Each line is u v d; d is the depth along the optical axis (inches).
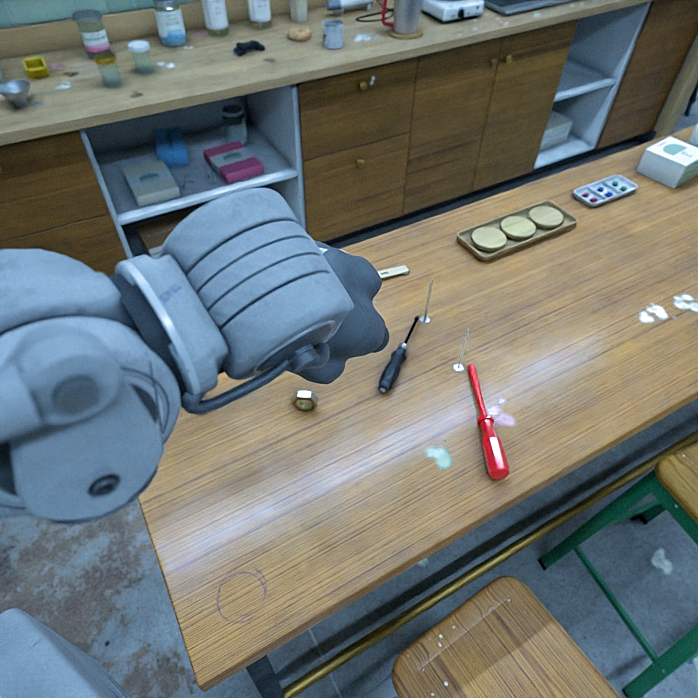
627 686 57.38
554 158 124.12
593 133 126.69
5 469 7.46
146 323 8.40
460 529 32.31
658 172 57.88
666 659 51.49
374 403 38.40
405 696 35.43
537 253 50.01
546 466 35.14
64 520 7.70
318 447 35.94
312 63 80.42
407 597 64.23
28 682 22.48
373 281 15.35
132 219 82.80
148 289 8.44
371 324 14.87
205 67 79.00
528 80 102.94
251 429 36.86
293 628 28.62
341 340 14.48
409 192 106.65
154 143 97.81
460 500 33.49
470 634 37.95
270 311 9.02
